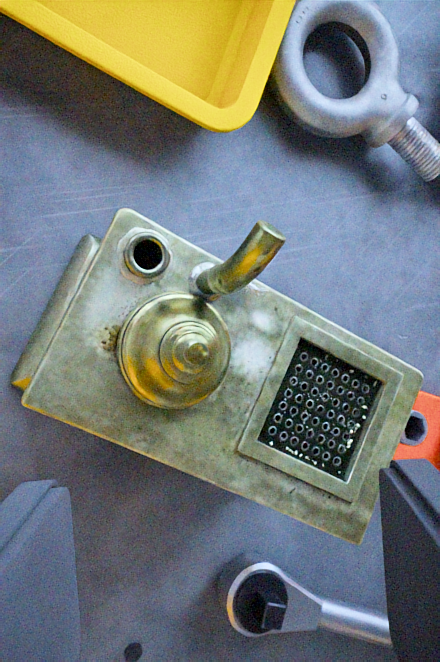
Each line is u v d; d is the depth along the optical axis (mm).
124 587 320
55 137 305
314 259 360
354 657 371
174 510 330
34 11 269
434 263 391
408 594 83
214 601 338
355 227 370
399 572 87
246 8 336
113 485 317
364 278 372
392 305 380
